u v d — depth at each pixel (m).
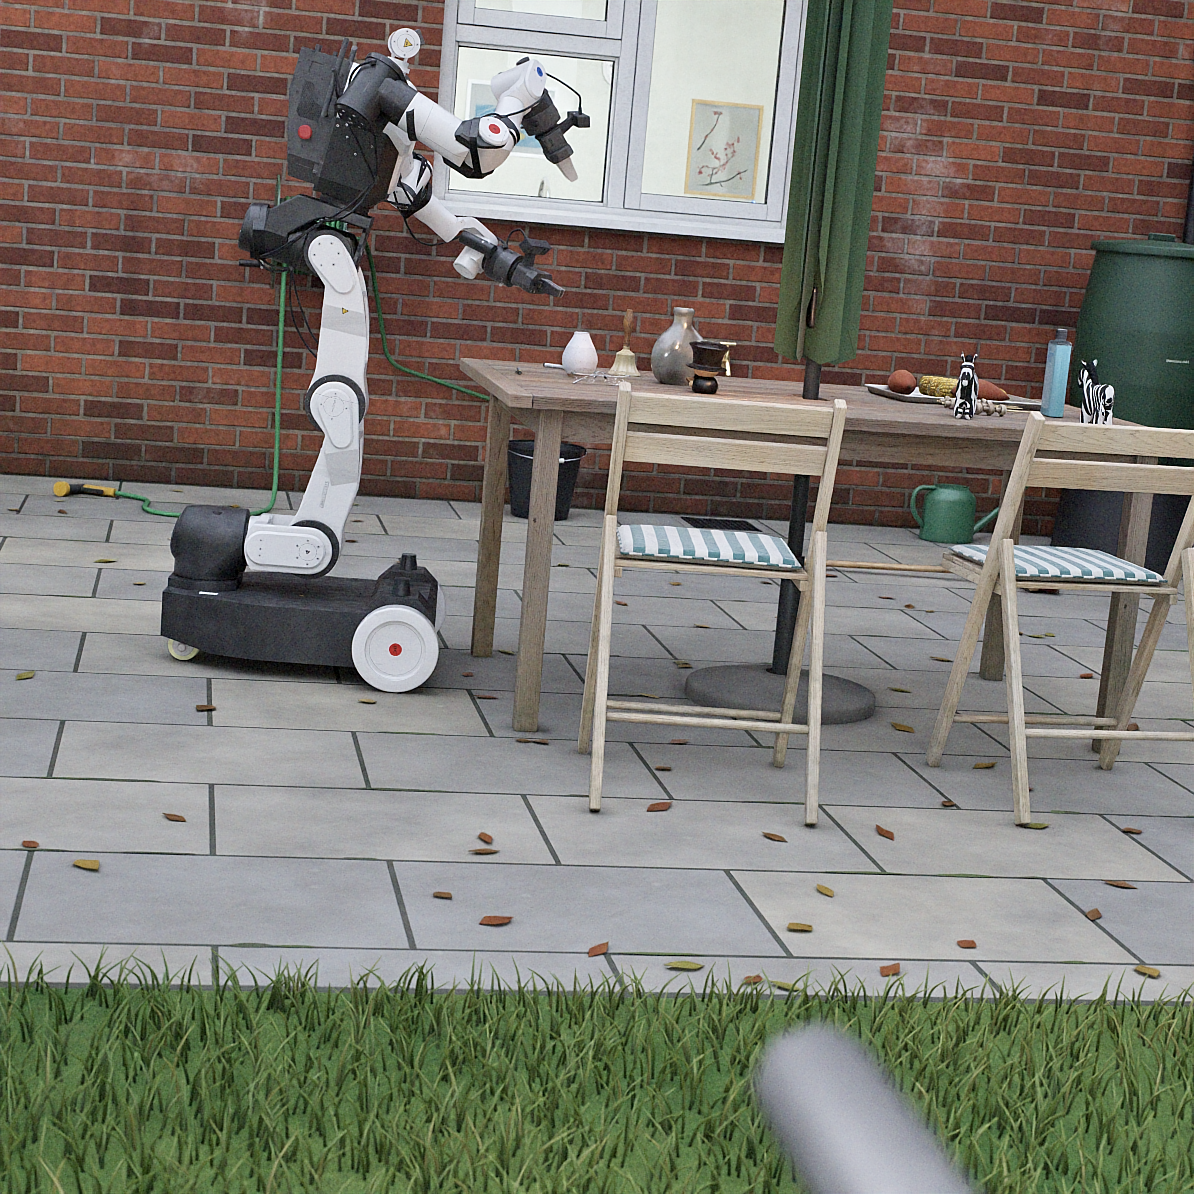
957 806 4.478
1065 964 3.550
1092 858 4.179
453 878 3.722
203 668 5.129
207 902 3.490
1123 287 8.043
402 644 5.033
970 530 8.311
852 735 5.016
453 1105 2.789
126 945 3.267
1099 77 8.395
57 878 3.544
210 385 8.022
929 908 3.784
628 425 4.711
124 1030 2.919
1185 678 6.033
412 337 8.119
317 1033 2.994
